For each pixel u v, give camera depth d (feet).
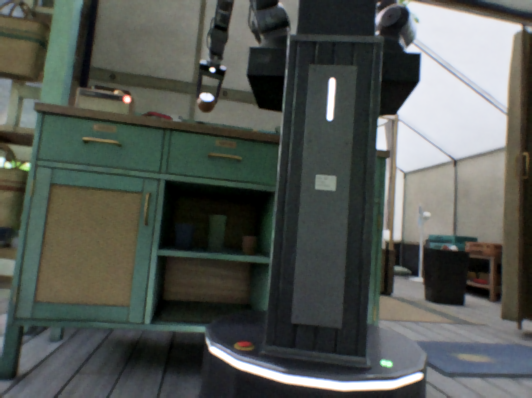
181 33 6.635
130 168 4.137
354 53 2.821
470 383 4.822
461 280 11.471
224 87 6.710
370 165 2.701
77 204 4.020
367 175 2.703
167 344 5.297
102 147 4.098
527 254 8.545
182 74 6.574
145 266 4.082
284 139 2.790
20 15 12.028
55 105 4.010
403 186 22.292
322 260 2.658
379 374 2.454
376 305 4.556
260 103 3.851
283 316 2.652
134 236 4.105
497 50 11.370
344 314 2.610
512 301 8.257
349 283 2.628
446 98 14.587
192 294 5.502
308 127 2.773
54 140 4.010
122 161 4.126
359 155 2.717
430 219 19.599
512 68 8.876
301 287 2.653
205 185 4.427
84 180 4.035
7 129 5.781
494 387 4.758
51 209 3.967
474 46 11.719
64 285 3.931
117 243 4.065
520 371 5.428
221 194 5.416
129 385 3.876
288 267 2.685
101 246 4.031
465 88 13.602
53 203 3.975
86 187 4.051
